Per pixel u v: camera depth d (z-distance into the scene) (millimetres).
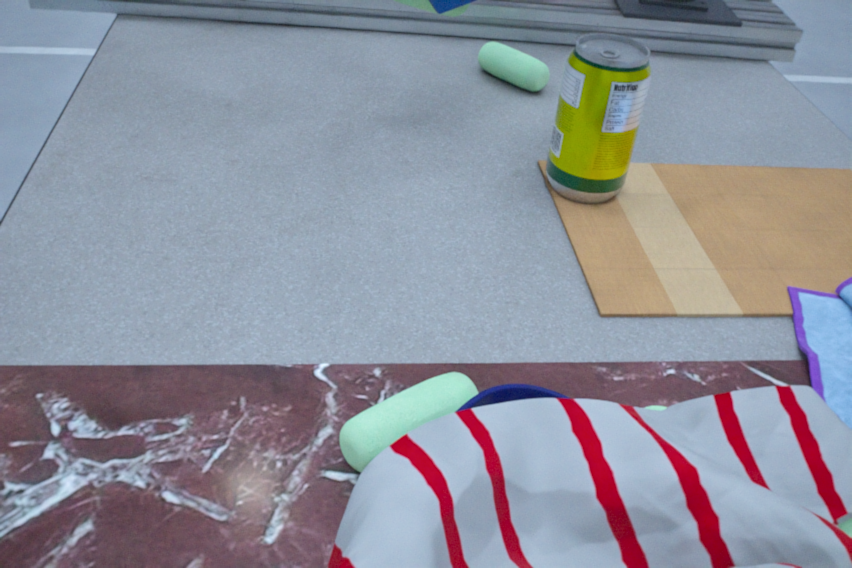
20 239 581
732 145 786
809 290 596
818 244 651
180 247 588
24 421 446
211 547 393
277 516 411
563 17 940
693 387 508
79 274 555
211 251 587
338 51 894
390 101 804
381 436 419
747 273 611
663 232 647
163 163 679
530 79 829
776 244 646
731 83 909
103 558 384
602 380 507
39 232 590
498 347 529
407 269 588
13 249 572
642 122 811
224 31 916
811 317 572
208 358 501
